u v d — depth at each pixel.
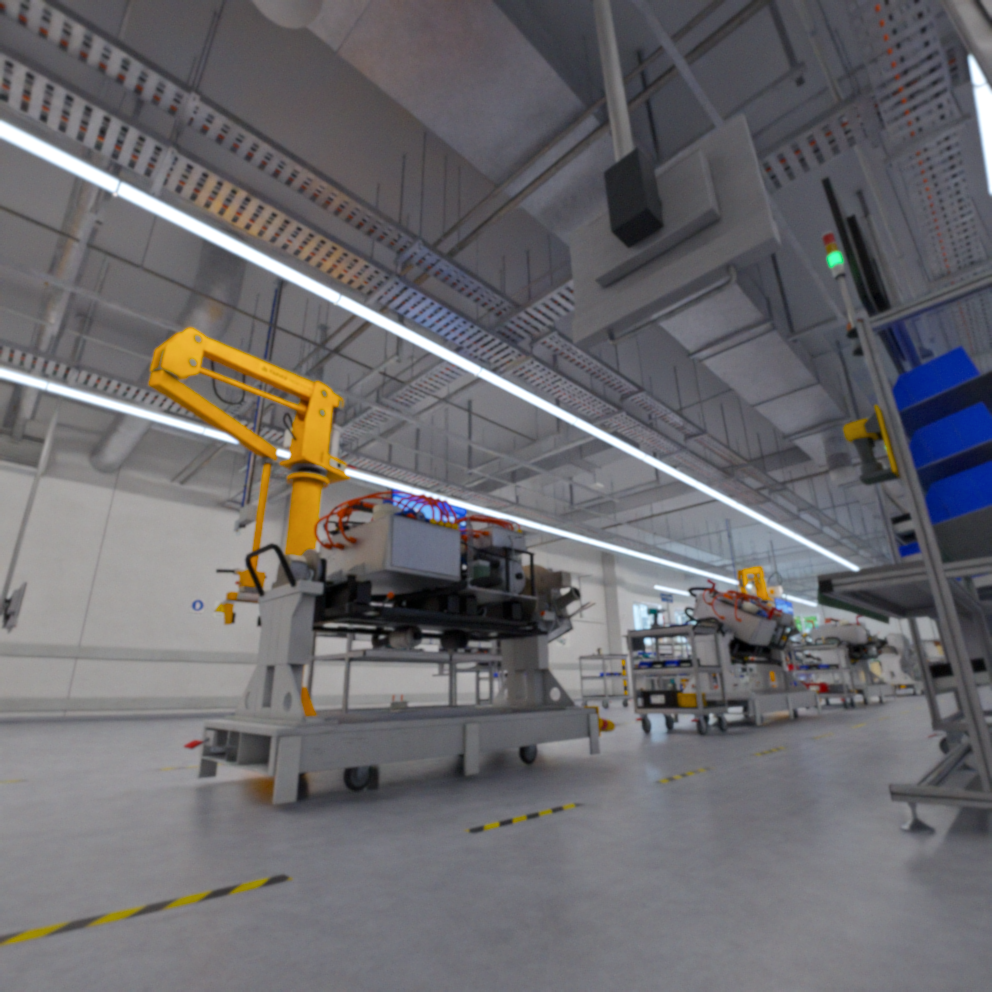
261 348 6.805
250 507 4.778
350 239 5.173
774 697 5.237
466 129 3.446
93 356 6.865
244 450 7.881
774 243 1.112
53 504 7.472
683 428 7.036
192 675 8.184
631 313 1.323
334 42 2.941
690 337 5.595
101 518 7.849
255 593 4.321
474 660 5.576
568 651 14.677
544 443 9.639
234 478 9.418
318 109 3.974
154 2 3.276
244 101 3.897
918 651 2.795
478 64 3.071
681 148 3.092
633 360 7.211
